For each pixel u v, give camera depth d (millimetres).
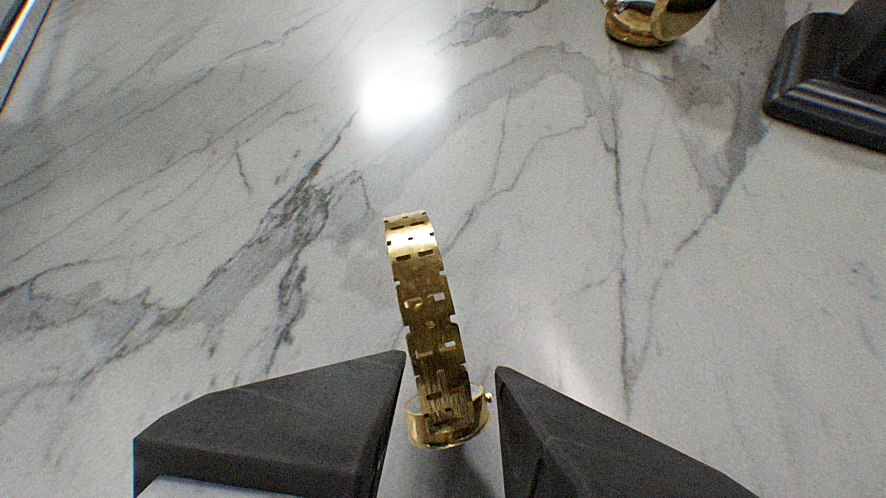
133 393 117
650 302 131
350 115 197
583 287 135
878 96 165
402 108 200
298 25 258
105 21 271
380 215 157
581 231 150
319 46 241
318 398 55
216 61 233
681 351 121
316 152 181
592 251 144
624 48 231
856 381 114
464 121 192
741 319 127
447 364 65
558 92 205
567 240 147
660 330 125
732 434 107
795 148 175
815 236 146
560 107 197
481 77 215
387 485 101
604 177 167
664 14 202
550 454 51
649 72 215
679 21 209
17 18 251
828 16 211
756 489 99
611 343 123
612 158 174
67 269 145
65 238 154
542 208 157
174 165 178
